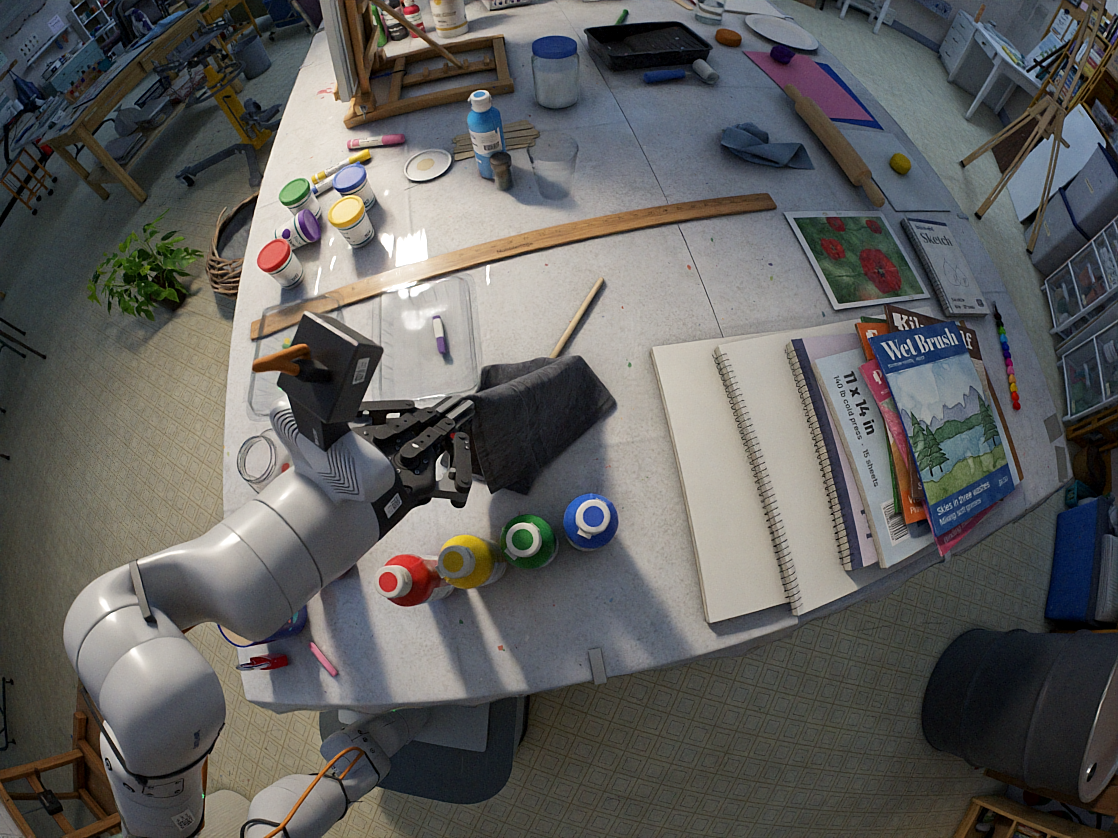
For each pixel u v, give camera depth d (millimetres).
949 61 1938
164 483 1361
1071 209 1059
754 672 1094
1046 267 1381
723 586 496
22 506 1380
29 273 1988
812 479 508
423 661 505
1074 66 720
